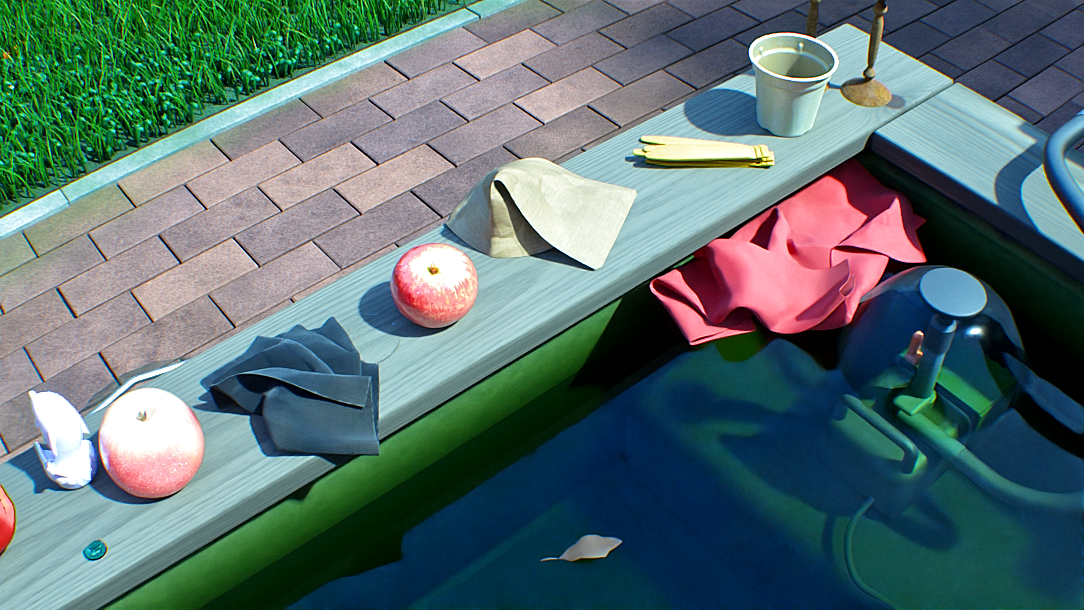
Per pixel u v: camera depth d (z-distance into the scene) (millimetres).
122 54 2328
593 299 1014
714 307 1101
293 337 958
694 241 1072
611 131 2140
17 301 1836
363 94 2251
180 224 1970
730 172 1130
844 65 1277
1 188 1986
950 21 2450
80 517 838
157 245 1930
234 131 2173
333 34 2330
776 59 1178
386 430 923
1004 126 1190
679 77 2272
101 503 848
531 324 982
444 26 2436
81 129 2170
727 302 1069
